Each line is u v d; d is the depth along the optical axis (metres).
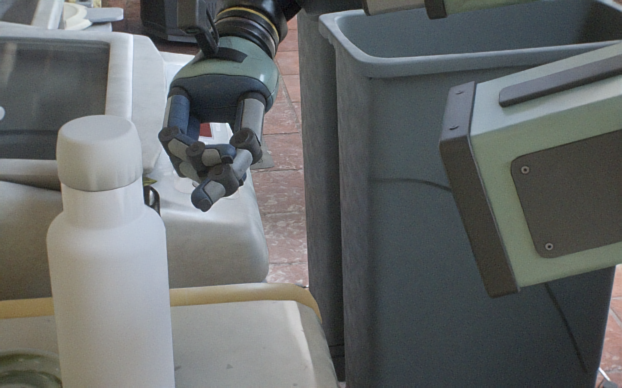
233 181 0.817
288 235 3.003
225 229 1.033
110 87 1.241
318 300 2.165
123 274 0.662
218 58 0.881
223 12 0.924
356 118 1.691
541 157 0.519
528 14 1.881
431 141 1.659
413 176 1.679
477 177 0.528
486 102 0.562
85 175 0.644
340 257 2.045
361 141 1.688
